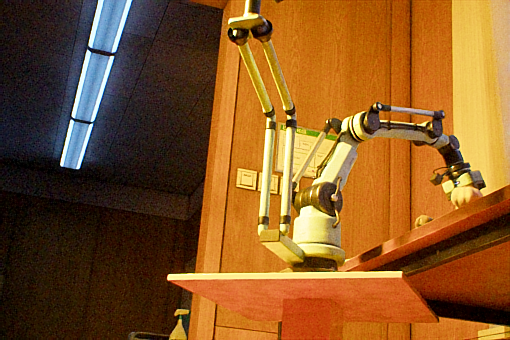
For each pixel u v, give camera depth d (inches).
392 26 137.93
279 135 121.97
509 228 47.25
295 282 51.52
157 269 300.64
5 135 264.87
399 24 138.65
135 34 191.25
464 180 73.95
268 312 64.11
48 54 204.84
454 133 105.90
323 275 49.85
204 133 249.87
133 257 298.91
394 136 69.63
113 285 292.65
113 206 302.35
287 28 129.76
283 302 57.43
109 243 297.45
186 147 263.17
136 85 219.21
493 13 103.09
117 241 298.80
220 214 113.83
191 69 207.14
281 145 121.48
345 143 64.67
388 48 135.72
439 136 72.97
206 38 190.53
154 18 183.24
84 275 290.12
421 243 56.21
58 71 214.17
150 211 306.94
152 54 200.59
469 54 107.12
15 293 279.41
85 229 296.01
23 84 224.05
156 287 298.15
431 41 130.38
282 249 54.95
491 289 69.57
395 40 137.10
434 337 111.88
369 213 123.36
